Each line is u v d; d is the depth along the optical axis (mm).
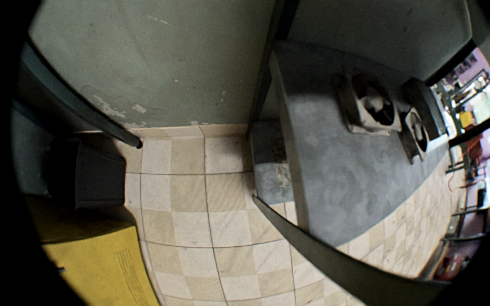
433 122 157
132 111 327
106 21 95
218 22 168
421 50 193
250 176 540
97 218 238
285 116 151
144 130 448
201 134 558
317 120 144
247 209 485
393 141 154
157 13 127
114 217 335
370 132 145
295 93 153
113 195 323
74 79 138
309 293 327
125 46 150
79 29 70
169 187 463
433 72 266
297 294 325
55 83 84
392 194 120
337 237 96
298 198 122
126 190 407
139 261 248
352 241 460
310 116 144
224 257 386
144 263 284
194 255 367
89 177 226
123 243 225
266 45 198
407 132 148
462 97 558
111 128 313
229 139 588
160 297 209
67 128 287
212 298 277
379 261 395
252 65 262
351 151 135
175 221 413
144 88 257
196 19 155
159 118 396
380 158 138
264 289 334
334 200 111
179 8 132
